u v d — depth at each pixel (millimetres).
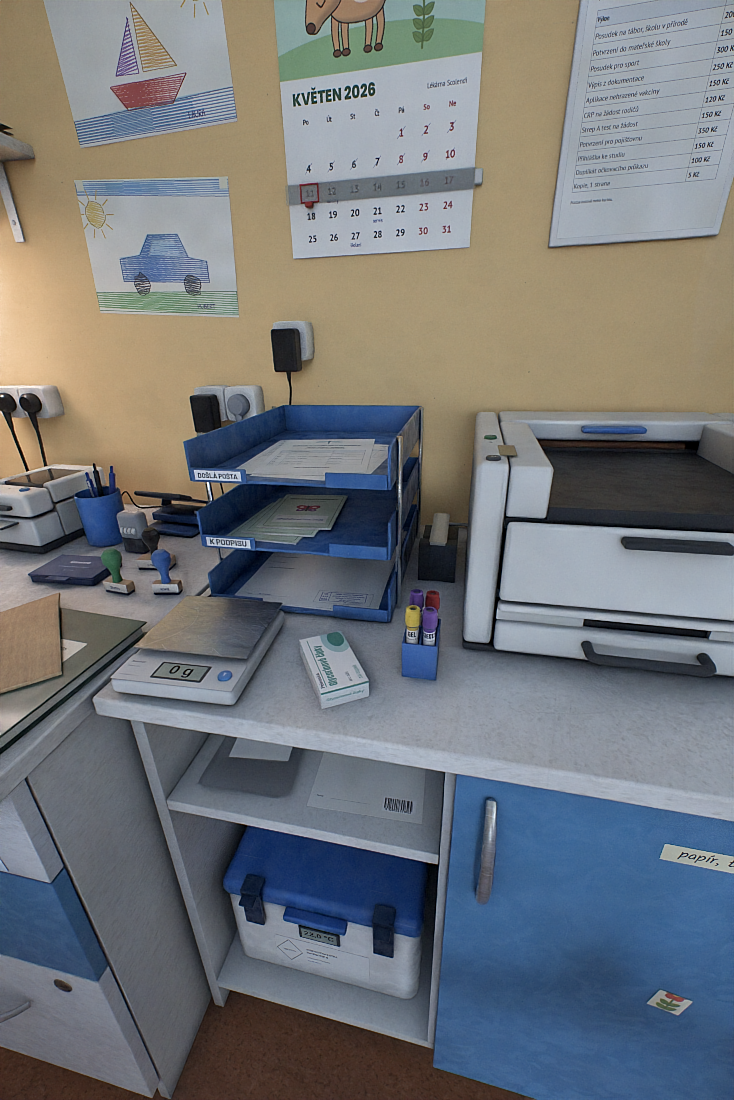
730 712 457
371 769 647
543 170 695
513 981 575
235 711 473
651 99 632
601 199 685
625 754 415
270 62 713
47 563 767
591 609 491
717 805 377
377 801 603
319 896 719
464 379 835
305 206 764
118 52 749
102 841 546
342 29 677
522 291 762
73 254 895
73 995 594
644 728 441
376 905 701
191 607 596
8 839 460
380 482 528
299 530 644
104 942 563
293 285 833
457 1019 641
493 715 460
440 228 748
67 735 479
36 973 590
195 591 702
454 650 556
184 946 744
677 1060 566
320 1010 762
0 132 777
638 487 511
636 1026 557
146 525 824
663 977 510
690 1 590
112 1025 607
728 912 450
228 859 810
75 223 871
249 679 508
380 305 815
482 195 722
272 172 770
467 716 459
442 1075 755
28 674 499
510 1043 636
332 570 735
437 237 753
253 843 796
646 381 776
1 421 1089
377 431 833
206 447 608
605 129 653
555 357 790
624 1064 595
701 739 428
